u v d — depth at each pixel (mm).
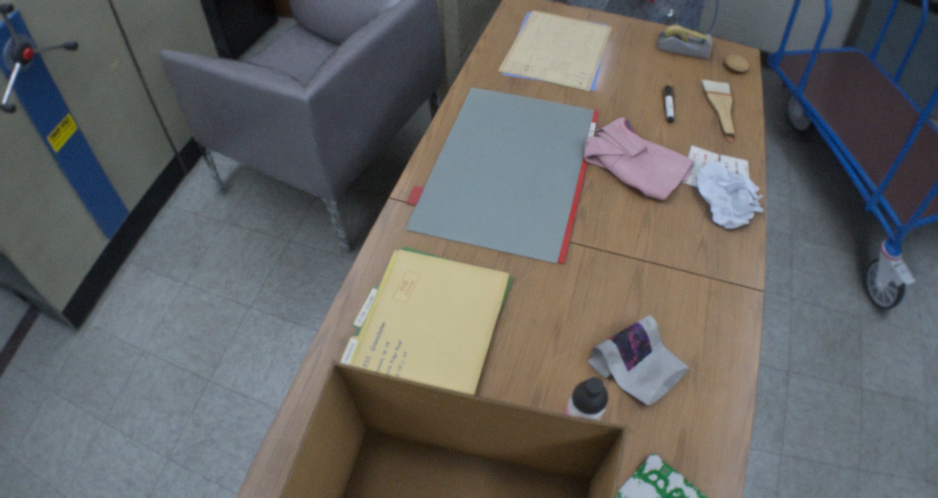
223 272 2136
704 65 1566
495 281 1141
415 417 862
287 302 2053
